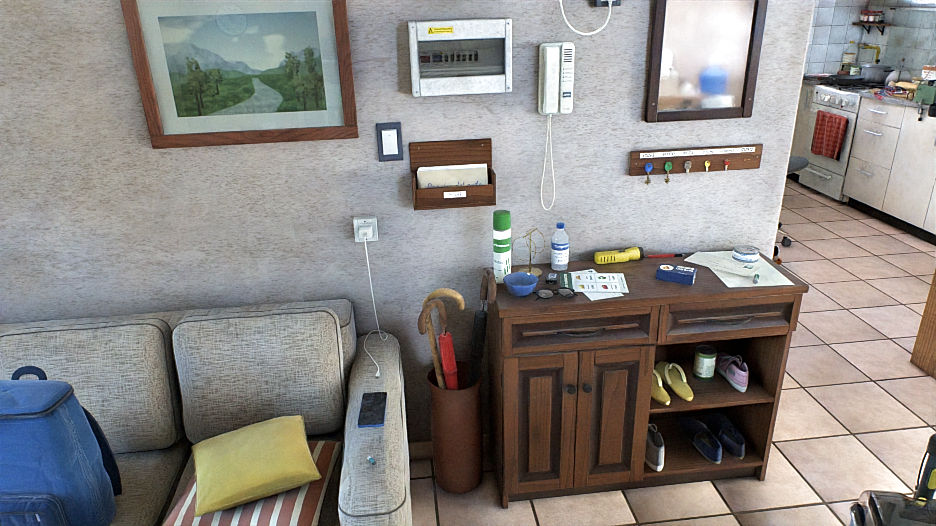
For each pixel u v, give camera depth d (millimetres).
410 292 2274
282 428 1736
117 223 2066
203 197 2065
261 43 1902
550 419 2148
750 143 2202
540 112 2060
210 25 1869
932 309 2930
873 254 4300
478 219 2198
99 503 1649
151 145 1986
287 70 1939
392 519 1531
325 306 2016
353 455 1675
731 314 2073
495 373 2221
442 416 2242
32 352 1847
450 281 2275
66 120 1931
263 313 1954
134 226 2076
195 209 2077
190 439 1952
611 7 1981
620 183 2205
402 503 1546
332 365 1964
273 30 1893
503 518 2252
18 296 2122
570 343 2037
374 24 1925
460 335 2363
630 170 2177
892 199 4659
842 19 5582
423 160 2090
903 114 4503
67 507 1579
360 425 1765
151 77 1896
